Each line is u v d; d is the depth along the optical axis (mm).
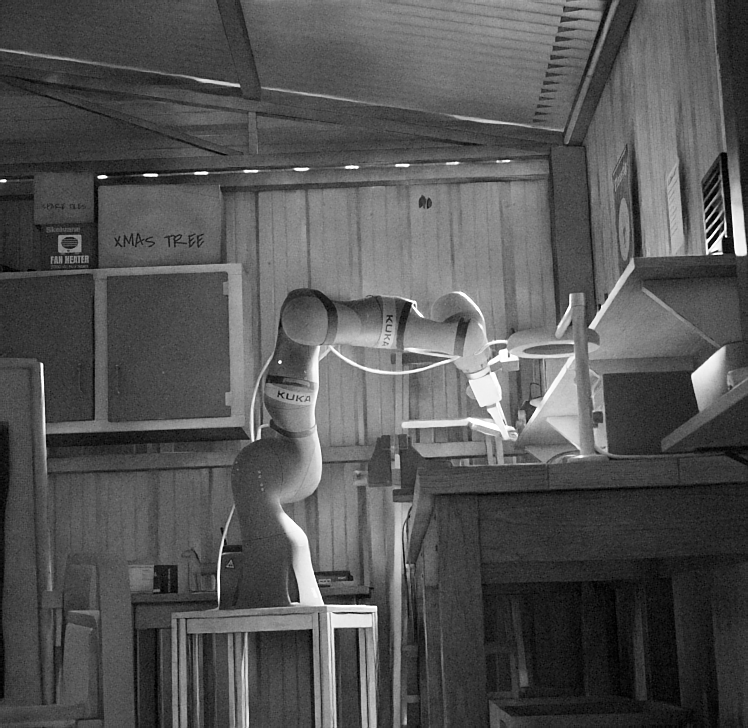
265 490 3711
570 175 5337
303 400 3709
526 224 5446
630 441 2499
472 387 3836
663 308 2778
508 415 5321
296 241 5443
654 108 4032
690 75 3586
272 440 3774
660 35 3917
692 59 3532
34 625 2408
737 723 3333
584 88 4752
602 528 2429
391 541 5247
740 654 3278
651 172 4137
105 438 5072
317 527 5266
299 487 3774
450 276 5413
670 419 2505
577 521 2432
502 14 4586
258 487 3709
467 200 5463
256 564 3692
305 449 3761
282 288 5413
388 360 5361
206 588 5252
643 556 2421
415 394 5356
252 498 3709
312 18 4838
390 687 5161
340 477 5289
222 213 5160
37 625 2409
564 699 3306
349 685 4579
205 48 5243
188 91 5434
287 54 5203
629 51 4402
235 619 3581
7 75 5453
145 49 5372
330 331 3620
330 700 3473
